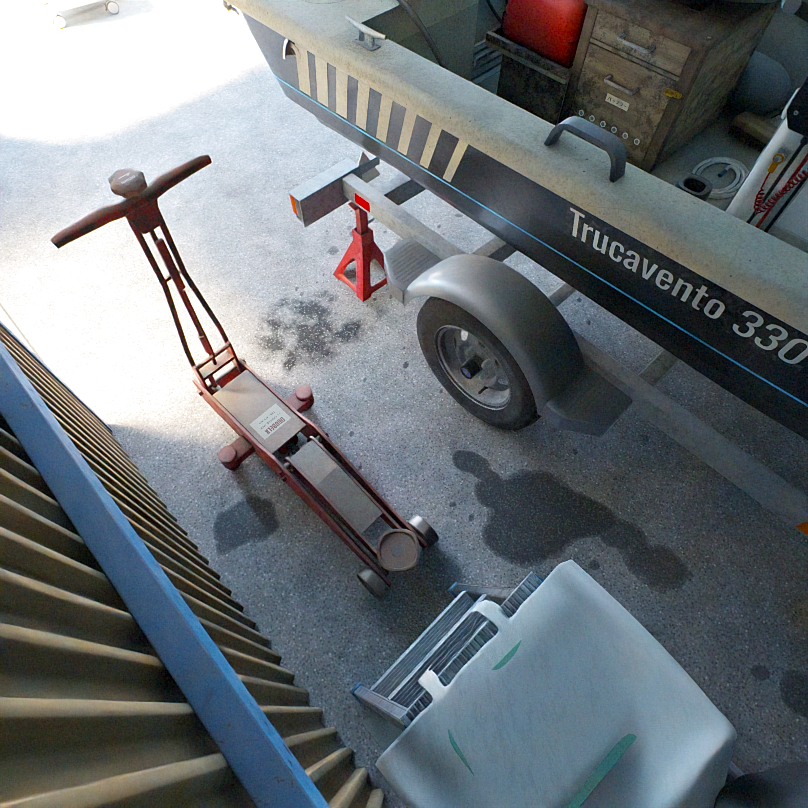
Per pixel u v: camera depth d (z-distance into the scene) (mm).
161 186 1153
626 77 1471
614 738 733
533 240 1284
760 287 833
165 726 507
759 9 1359
